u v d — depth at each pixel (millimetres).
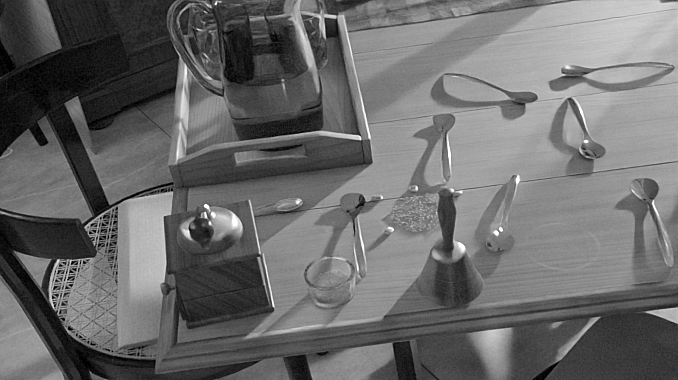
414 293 841
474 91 1117
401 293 843
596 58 1147
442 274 811
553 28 1223
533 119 1053
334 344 813
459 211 932
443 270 808
